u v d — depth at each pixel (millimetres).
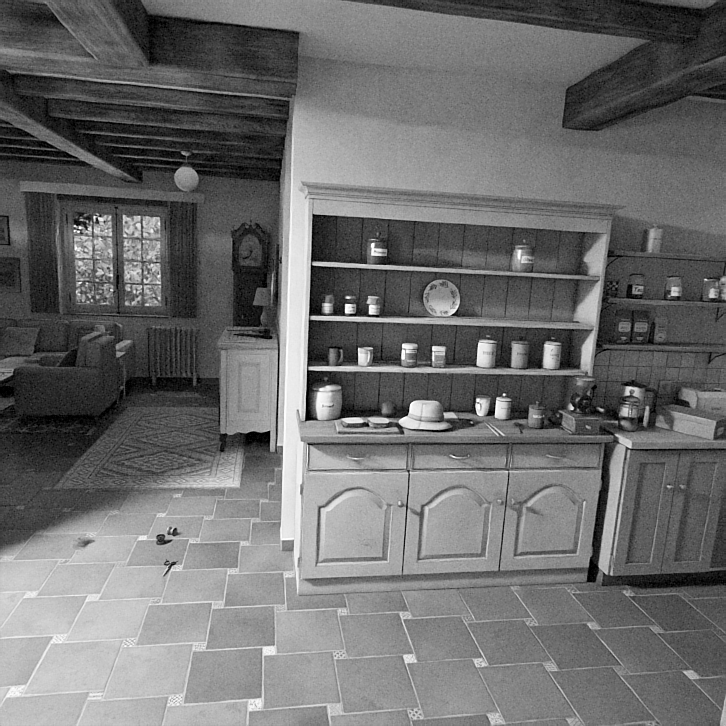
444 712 2279
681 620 2975
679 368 3637
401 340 3301
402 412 3342
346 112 3046
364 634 2729
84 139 4887
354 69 3012
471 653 2636
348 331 3241
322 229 3112
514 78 3132
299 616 2840
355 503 2945
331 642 2660
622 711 2334
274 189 7435
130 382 7418
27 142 5565
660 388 3632
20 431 5374
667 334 3605
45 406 5451
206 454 5027
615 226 3413
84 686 2315
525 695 2394
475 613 2941
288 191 4745
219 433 5630
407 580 3098
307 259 2898
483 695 2381
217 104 3731
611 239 3424
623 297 3448
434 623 2841
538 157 3259
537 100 3198
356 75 3020
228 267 7524
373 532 2992
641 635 2834
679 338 3624
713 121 3389
